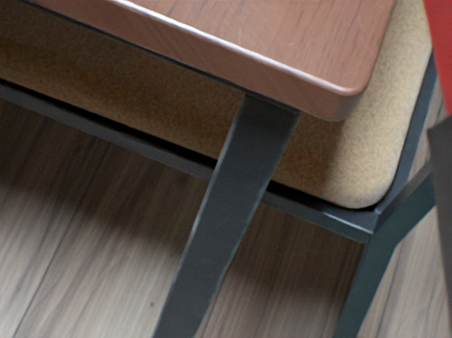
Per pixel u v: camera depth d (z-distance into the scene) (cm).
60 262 118.8
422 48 85.5
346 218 80.5
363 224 80.6
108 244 121.2
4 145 125.1
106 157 127.1
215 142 77.8
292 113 49.8
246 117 51.1
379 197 78.9
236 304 120.6
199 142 78.1
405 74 83.3
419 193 74.0
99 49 78.4
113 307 117.3
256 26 44.9
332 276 125.1
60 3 45.4
